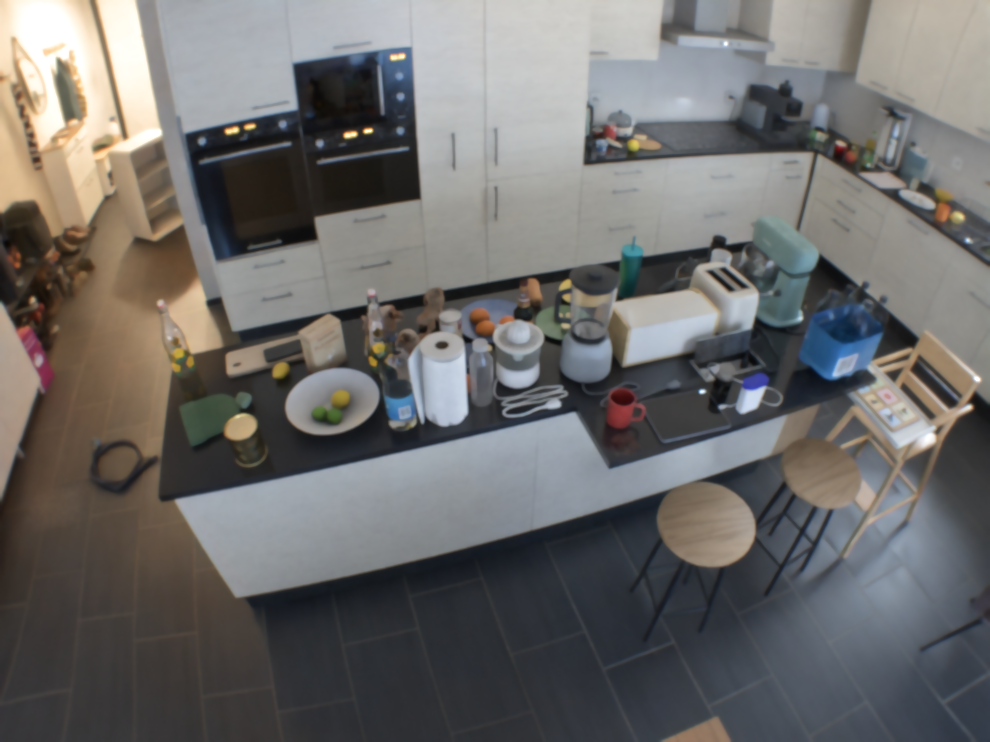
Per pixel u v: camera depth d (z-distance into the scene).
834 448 2.071
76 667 1.951
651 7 3.192
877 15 3.217
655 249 4.075
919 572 2.279
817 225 4.146
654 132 3.915
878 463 2.808
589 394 1.936
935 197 3.400
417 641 2.194
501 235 3.644
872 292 3.748
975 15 2.644
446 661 2.131
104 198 5.657
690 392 1.924
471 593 2.363
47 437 2.960
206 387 1.970
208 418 1.821
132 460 2.864
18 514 2.522
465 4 2.707
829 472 1.984
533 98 3.145
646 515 2.646
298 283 3.415
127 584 2.295
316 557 2.122
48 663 1.946
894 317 3.652
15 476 2.716
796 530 2.534
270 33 2.505
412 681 2.064
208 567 2.407
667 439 1.770
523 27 2.868
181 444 1.765
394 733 1.899
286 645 2.152
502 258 3.750
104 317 3.887
